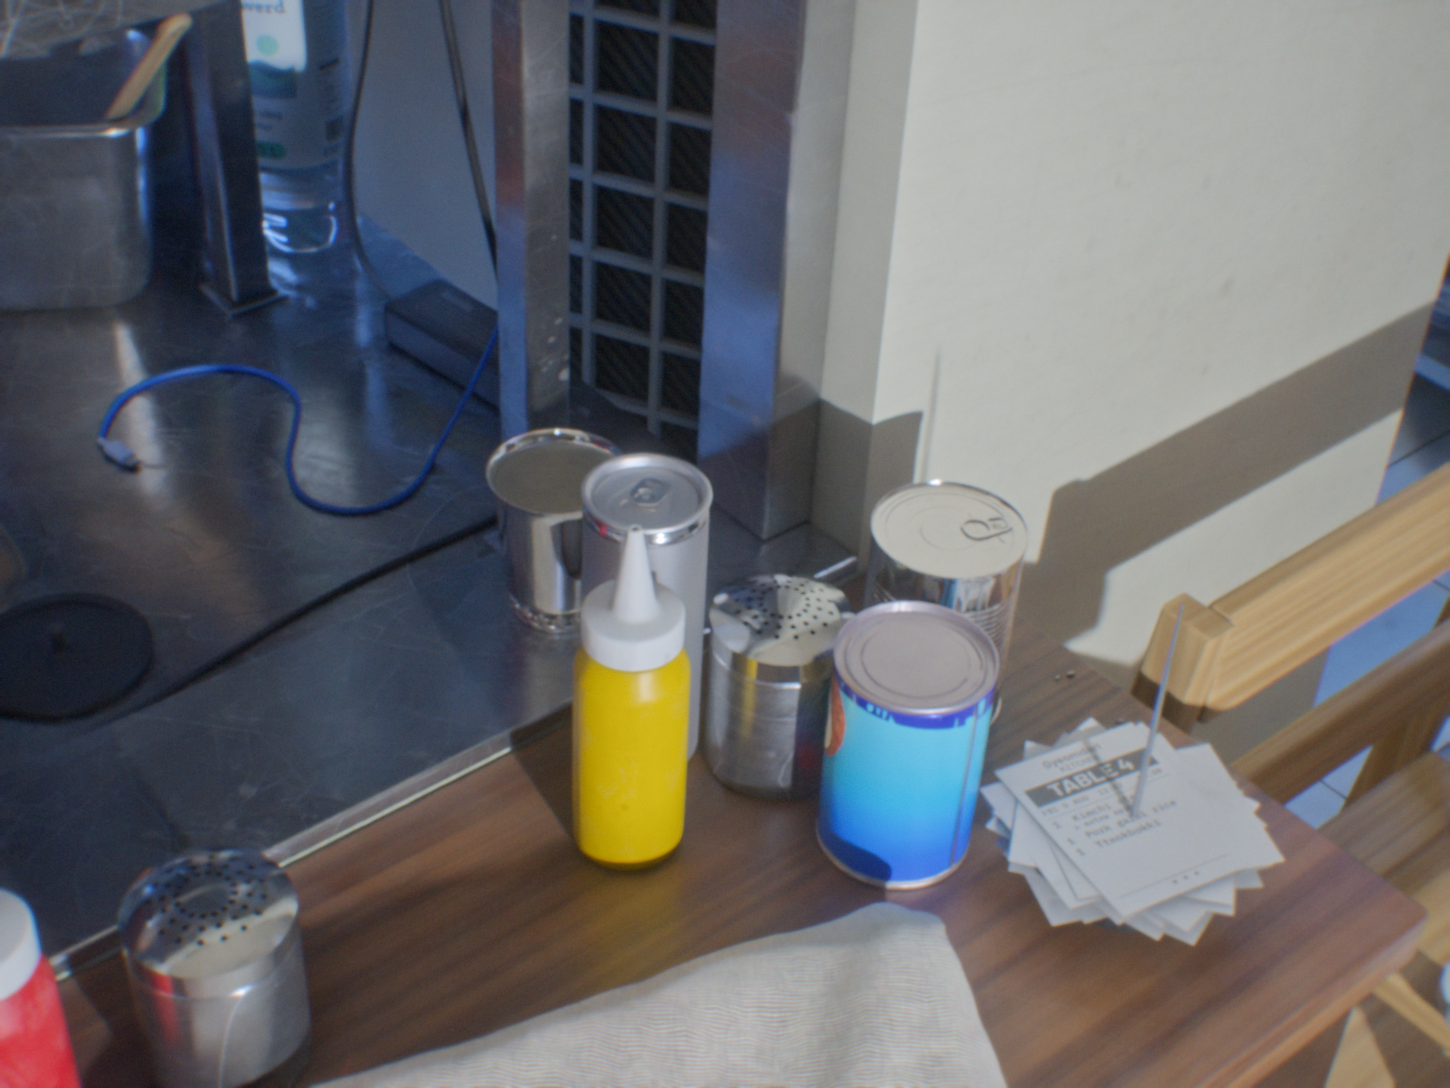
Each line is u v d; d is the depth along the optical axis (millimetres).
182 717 1015
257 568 1220
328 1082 842
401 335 1397
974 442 1162
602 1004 868
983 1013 913
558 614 1071
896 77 976
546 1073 839
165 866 832
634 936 937
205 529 1246
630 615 892
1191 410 1306
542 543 1035
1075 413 1217
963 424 1145
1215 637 1091
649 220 1481
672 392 1561
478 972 916
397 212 1989
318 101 1432
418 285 1475
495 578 1111
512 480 1072
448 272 2070
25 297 1404
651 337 1524
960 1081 839
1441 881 1402
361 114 1903
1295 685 1643
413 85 1925
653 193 1453
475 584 1106
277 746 1003
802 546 1146
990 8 981
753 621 966
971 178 1038
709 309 1104
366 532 1252
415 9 1884
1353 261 1346
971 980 927
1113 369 1219
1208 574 1440
